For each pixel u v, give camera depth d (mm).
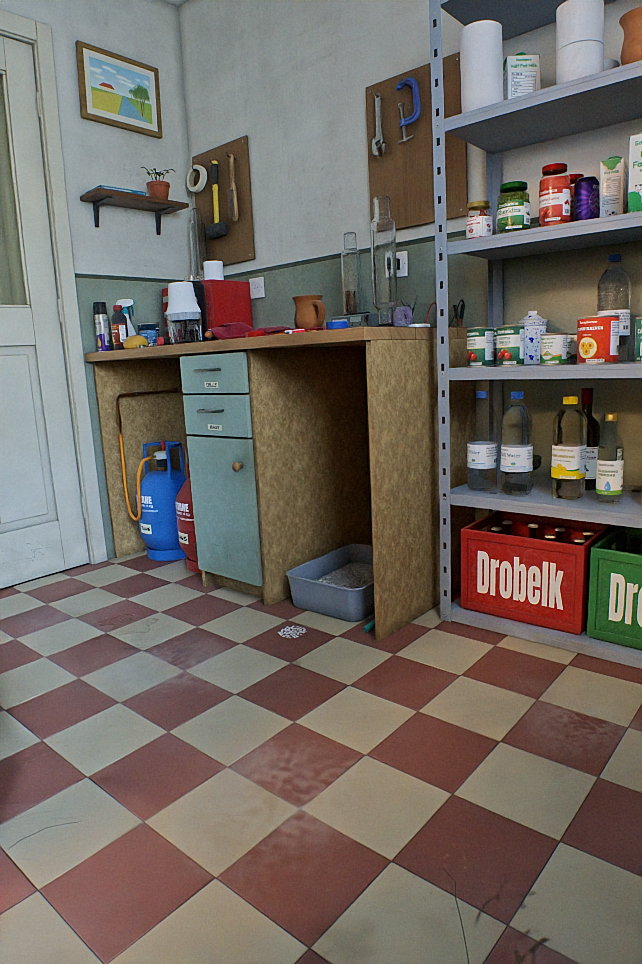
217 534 2147
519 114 1560
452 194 1984
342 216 2299
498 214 1612
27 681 1634
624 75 1314
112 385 2591
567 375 1523
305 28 2249
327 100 2246
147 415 2734
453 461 2001
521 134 1711
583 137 1710
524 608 1749
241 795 1161
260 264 2615
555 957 800
